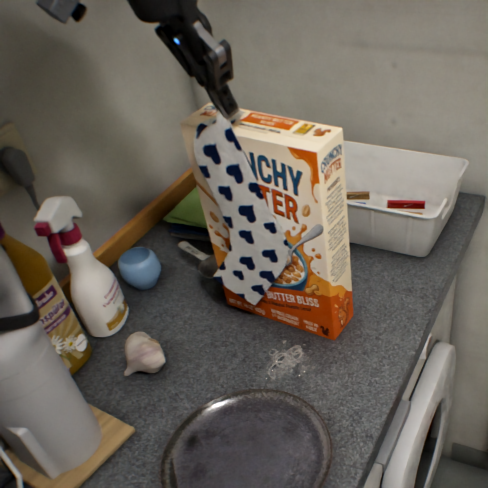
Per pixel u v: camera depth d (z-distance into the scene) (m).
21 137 0.907
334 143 0.701
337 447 0.752
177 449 0.752
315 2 1.027
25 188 0.904
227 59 0.602
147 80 1.123
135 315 0.960
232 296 0.942
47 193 0.973
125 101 1.084
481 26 0.951
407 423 1.079
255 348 0.888
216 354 0.885
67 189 1.008
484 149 1.085
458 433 1.691
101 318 0.900
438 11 0.961
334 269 0.809
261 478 0.717
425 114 1.084
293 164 0.699
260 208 0.760
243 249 0.817
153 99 1.149
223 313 0.949
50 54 0.922
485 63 0.986
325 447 0.734
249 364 0.865
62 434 0.707
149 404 0.824
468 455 1.734
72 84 0.970
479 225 1.197
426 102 1.068
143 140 1.149
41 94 0.922
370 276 0.991
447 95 1.045
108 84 1.039
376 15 1.002
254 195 0.748
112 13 1.013
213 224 0.846
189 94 1.244
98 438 0.768
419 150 1.136
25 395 0.647
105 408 0.825
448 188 1.095
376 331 0.896
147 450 0.769
